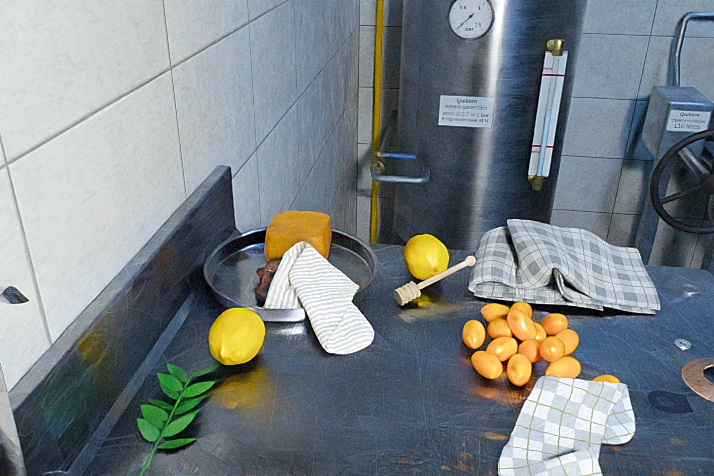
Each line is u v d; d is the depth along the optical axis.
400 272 0.835
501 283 0.796
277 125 1.210
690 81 2.064
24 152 0.488
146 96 0.677
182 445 0.566
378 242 2.494
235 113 0.965
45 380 0.493
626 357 0.684
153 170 0.707
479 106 1.626
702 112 1.584
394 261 0.860
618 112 2.141
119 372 0.609
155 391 0.631
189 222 0.751
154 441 0.570
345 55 1.917
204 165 0.857
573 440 0.573
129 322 0.621
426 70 1.667
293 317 0.729
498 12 1.523
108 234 0.621
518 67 1.581
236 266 0.843
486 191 1.730
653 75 2.073
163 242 0.688
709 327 0.734
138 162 0.671
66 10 0.526
